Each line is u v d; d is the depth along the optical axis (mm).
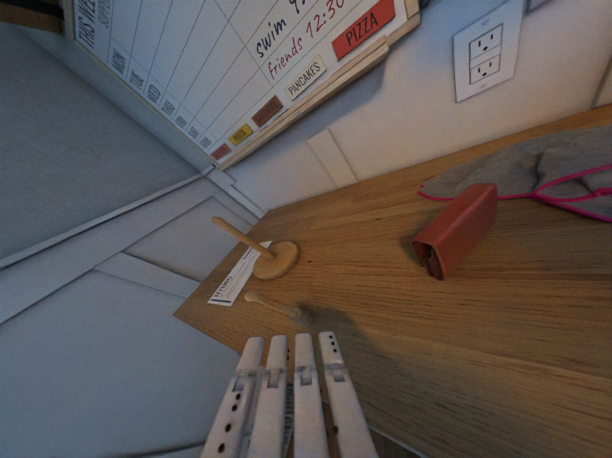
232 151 507
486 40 235
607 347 96
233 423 76
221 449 67
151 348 409
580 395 89
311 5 247
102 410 333
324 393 140
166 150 566
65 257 343
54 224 349
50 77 403
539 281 132
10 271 294
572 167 178
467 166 274
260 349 120
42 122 374
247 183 626
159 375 407
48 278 321
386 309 170
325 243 319
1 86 345
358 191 440
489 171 236
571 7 204
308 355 112
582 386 90
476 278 154
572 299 117
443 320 141
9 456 258
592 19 207
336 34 263
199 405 450
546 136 217
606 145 184
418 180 341
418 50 262
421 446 99
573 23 212
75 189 385
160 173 532
